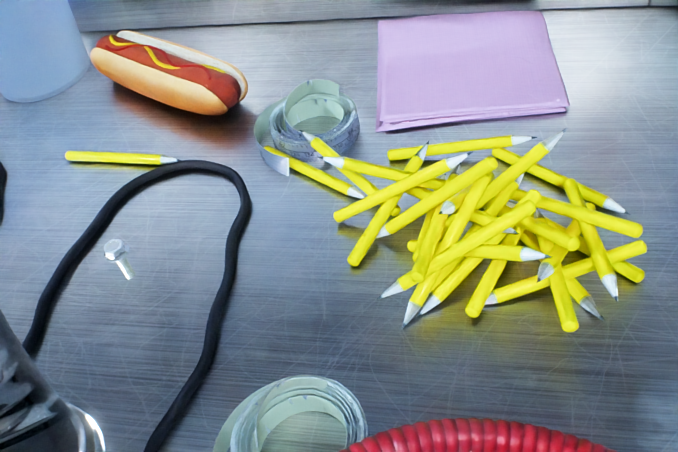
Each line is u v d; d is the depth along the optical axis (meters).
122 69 0.497
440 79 0.463
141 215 0.422
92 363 0.349
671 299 0.323
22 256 0.413
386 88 0.466
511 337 0.322
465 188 0.355
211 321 0.349
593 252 0.321
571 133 0.414
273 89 0.496
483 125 0.432
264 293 0.364
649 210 0.363
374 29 0.532
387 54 0.491
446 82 0.460
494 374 0.310
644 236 0.351
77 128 0.500
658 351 0.305
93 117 0.507
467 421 0.274
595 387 0.298
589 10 0.505
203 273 0.381
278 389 0.295
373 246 0.375
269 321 0.350
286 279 0.368
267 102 0.486
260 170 0.435
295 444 0.301
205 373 0.331
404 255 0.367
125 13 0.581
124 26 0.591
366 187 0.394
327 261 0.373
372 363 0.324
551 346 0.316
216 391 0.326
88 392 0.337
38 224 0.431
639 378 0.298
